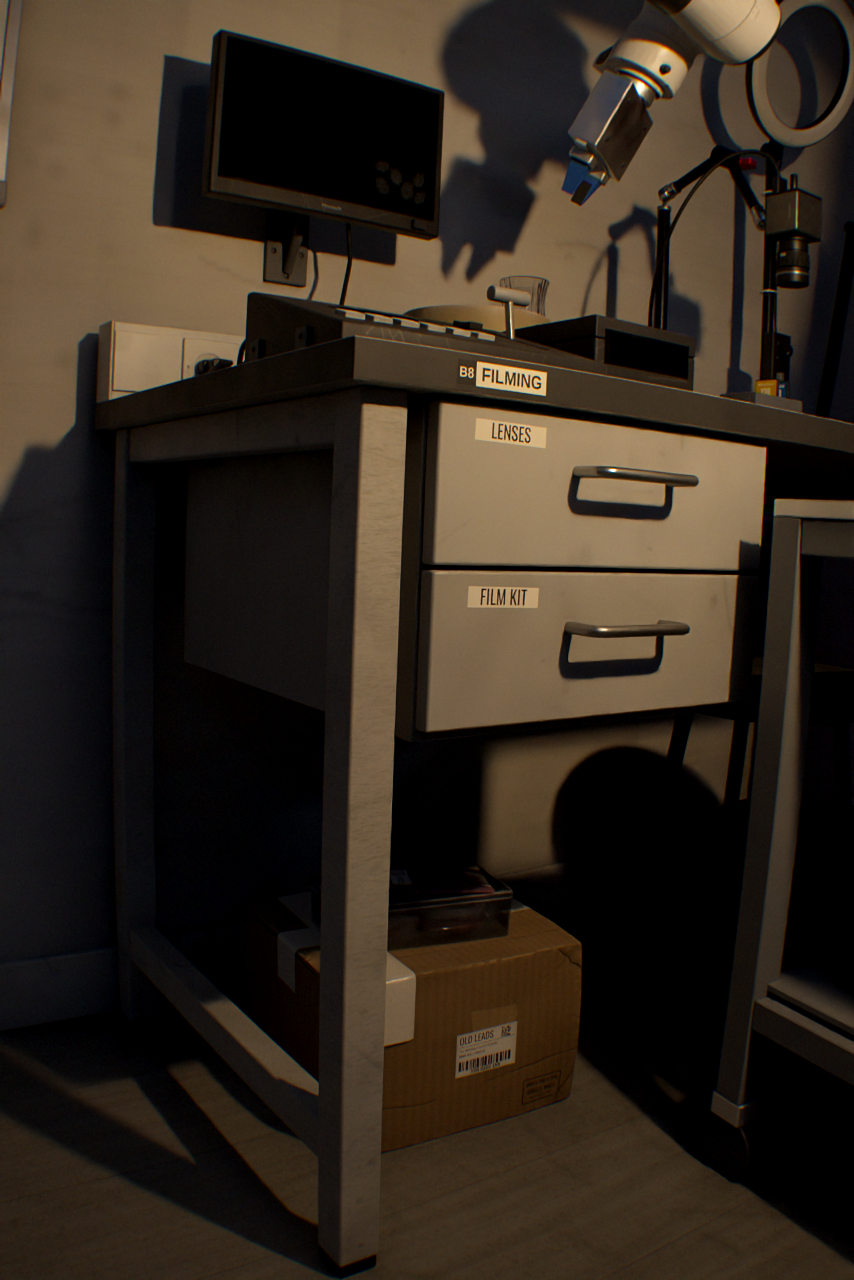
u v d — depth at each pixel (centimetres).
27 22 108.4
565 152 155.8
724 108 174.9
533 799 169.2
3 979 121.7
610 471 82.1
